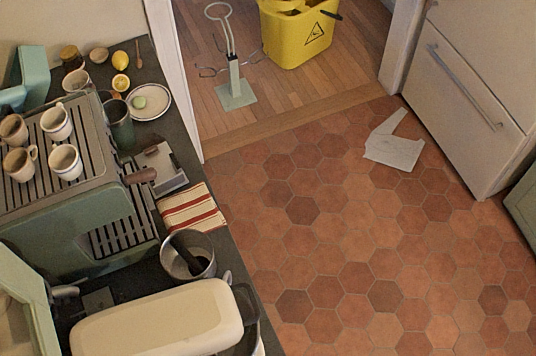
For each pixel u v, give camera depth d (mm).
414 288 2032
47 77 1295
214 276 1114
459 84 1907
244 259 2117
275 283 2056
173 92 1871
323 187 2310
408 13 2129
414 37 2252
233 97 2601
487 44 1705
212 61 2765
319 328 1947
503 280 2033
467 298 1996
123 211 919
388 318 1963
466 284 2032
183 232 1087
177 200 1226
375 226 2197
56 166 836
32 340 518
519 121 1689
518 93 1637
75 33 1447
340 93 2627
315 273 2079
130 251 1083
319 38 2662
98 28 1477
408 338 1912
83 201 834
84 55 1540
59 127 851
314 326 1952
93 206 860
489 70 1756
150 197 1171
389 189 2303
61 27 1400
